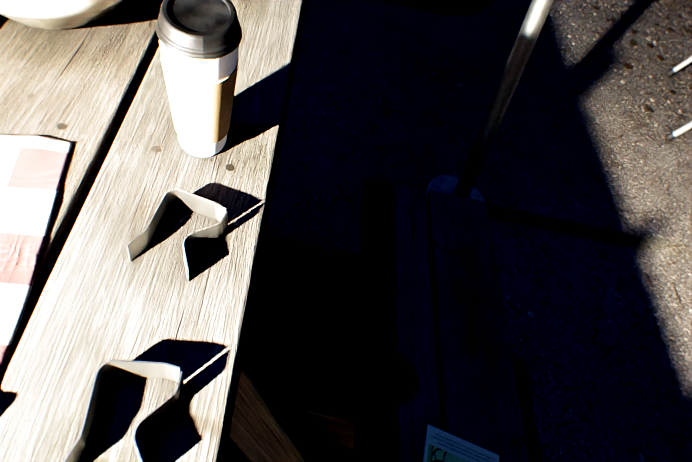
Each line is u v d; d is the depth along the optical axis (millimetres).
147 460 295
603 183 1796
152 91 479
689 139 2075
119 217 389
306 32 1998
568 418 1233
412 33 2146
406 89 1901
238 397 599
